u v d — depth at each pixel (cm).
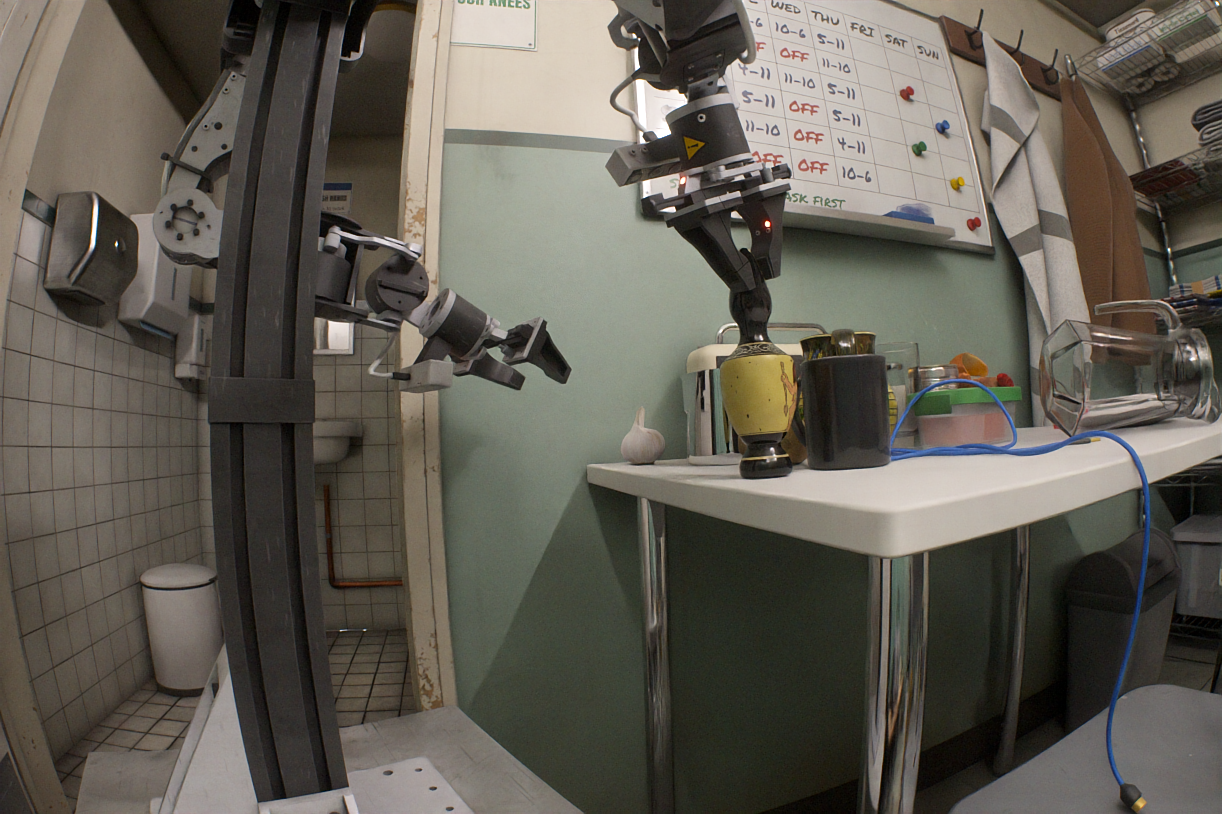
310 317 32.4
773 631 87.7
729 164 46.9
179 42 150.1
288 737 28.0
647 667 73.2
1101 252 111.2
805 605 89.8
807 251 97.1
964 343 106.1
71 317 116.7
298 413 31.3
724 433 64.4
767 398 44.5
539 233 84.2
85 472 121.9
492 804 39.7
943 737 95.9
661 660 72.8
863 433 47.0
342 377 225.1
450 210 80.9
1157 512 126.7
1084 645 96.1
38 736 60.9
